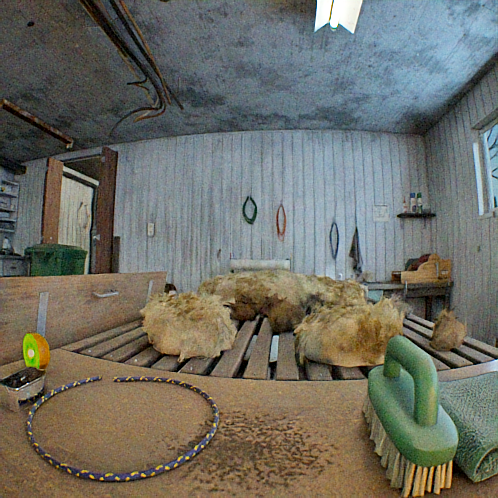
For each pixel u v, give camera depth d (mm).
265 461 232
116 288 1200
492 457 144
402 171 3012
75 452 206
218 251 3215
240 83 2324
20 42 1405
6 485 126
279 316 741
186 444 254
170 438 261
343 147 3108
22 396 244
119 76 2095
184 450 243
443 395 256
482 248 1941
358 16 1496
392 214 3001
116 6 1285
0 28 1188
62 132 2943
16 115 2247
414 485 163
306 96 2495
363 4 1394
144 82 2058
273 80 2273
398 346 253
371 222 3027
